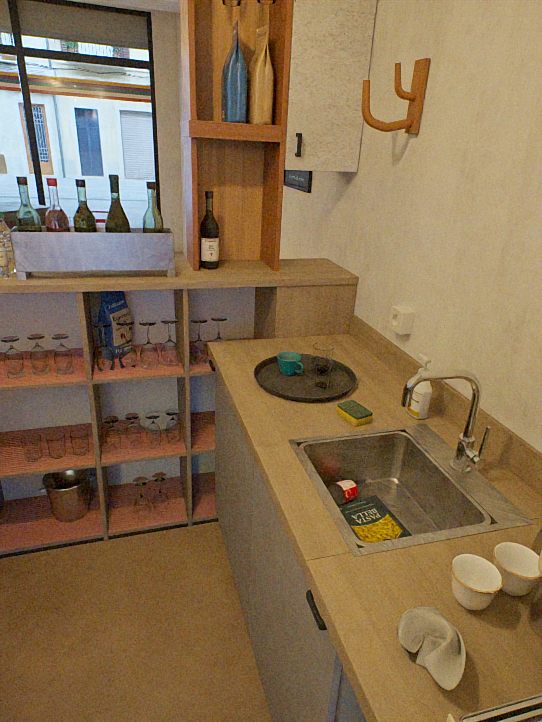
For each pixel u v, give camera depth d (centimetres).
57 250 174.8
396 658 80.2
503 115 125.3
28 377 190.8
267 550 139.2
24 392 220.6
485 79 130.5
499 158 127.3
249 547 162.3
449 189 146.7
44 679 167.5
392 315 173.6
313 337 209.2
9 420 223.8
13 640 179.4
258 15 189.1
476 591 84.6
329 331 212.7
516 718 60.9
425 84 153.6
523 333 123.4
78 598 195.8
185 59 178.8
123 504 239.0
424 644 80.2
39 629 183.5
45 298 207.4
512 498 118.3
